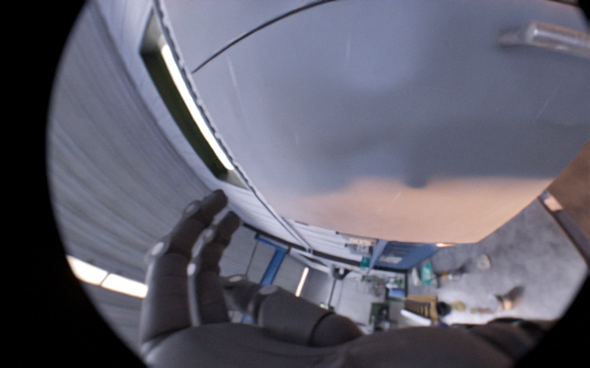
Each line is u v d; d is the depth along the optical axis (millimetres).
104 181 621
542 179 89
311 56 107
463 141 109
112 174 705
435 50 77
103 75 542
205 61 137
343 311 4454
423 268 1062
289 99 140
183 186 1568
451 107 97
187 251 59
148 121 1100
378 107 119
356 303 4695
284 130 168
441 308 549
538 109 62
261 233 2441
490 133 94
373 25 81
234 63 128
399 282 1618
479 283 392
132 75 785
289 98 139
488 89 76
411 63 89
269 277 1737
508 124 82
